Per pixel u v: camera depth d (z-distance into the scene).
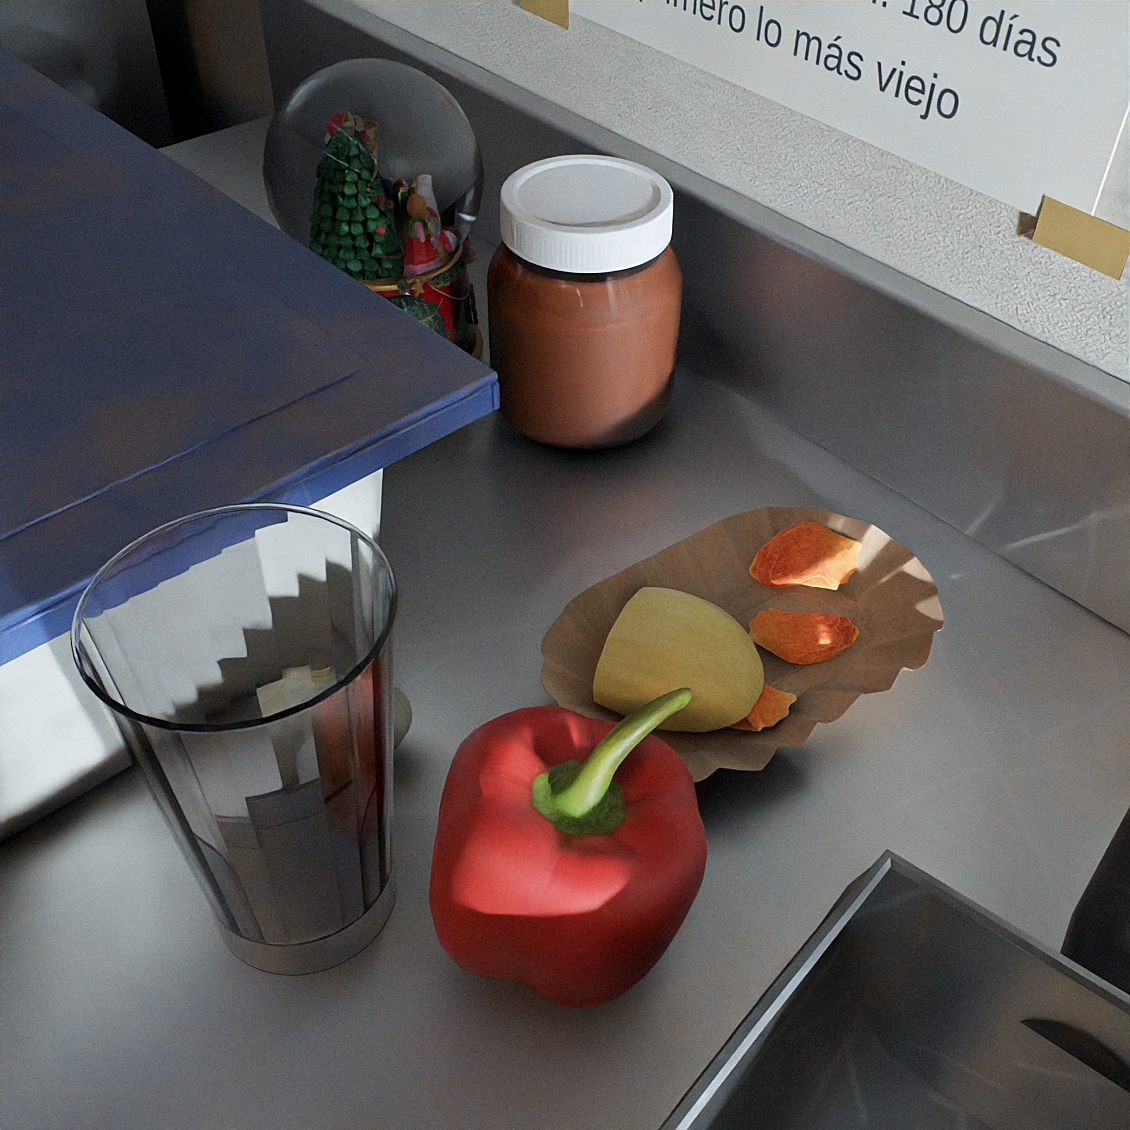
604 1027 0.362
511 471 0.552
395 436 0.391
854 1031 0.349
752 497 0.540
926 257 0.501
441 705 0.452
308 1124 0.341
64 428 0.382
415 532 0.522
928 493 0.527
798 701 0.452
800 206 0.540
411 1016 0.364
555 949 0.326
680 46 0.550
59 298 0.438
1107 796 0.424
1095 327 0.456
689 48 0.546
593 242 0.489
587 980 0.332
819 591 0.496
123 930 0.384
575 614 0.467
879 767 0.433
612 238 0.489
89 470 0.367
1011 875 0.401
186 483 0.365
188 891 0.394
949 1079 0.342
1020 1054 0.314
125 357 0.411
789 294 0.538
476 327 0.631
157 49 0.988
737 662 0.434
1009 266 0.473
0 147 0.527
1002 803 0.422
